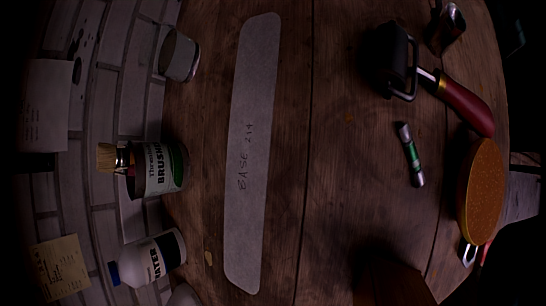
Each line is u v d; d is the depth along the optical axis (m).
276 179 0.195
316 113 0.174
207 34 0.247
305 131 0.179
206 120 0.244
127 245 0.183
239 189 0.216
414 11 0.113
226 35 0.227
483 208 0.057
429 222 0.119
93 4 0.100
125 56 0.213
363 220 0.154
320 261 0.173
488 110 0.055
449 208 0.106
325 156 0.171
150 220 0.310
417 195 0.127
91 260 0.147
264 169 0.199
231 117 0.220
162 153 0.215
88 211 0.157
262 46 0.198
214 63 0.237
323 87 0.169
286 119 0.188
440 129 0.112
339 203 0.165
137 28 0.222
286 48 0.186
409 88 0.128
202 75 0.250
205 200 0.249
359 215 0.155
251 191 0.208
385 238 0.142
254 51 0.203
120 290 0.204
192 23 0.270
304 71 0.178
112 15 0.154
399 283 0.102
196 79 0.257
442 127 0.111
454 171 0.103
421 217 0.124
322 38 0.167
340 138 0.163
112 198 0.214
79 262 0.116
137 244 0.198
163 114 0.311
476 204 0.063
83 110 0.140
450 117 0.104
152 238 0.230
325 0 0.162
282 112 0.190
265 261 0.204
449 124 0.106
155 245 0.224
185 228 0.279
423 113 0.122
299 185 0.183
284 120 0.189
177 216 0.290
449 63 0.098
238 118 0.215
